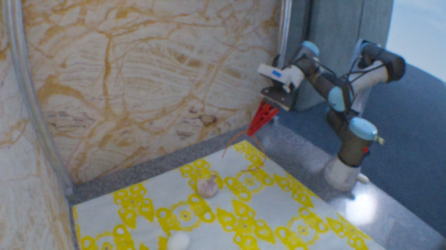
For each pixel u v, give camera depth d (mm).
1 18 185
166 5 440
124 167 581
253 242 404
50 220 275
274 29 689
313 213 468
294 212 475
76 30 342
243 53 658
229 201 508
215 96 673
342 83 415
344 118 534
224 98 702
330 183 556
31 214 210
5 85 219
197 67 581
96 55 398
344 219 440
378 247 344
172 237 370
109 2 357
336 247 372
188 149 688
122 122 516
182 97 599
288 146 725
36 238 192
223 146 712
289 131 814
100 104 456
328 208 478
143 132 571
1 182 155
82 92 413
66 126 418
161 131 608
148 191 517
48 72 339
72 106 410
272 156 674
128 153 569
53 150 391
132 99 505
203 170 604
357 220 431
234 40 611
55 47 327
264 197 521
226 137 760
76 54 366
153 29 452
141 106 531
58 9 293
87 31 359
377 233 382
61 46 336
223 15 545
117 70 446
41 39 298
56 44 326
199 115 670
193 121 666
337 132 566
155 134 600
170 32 482
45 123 370
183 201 500
